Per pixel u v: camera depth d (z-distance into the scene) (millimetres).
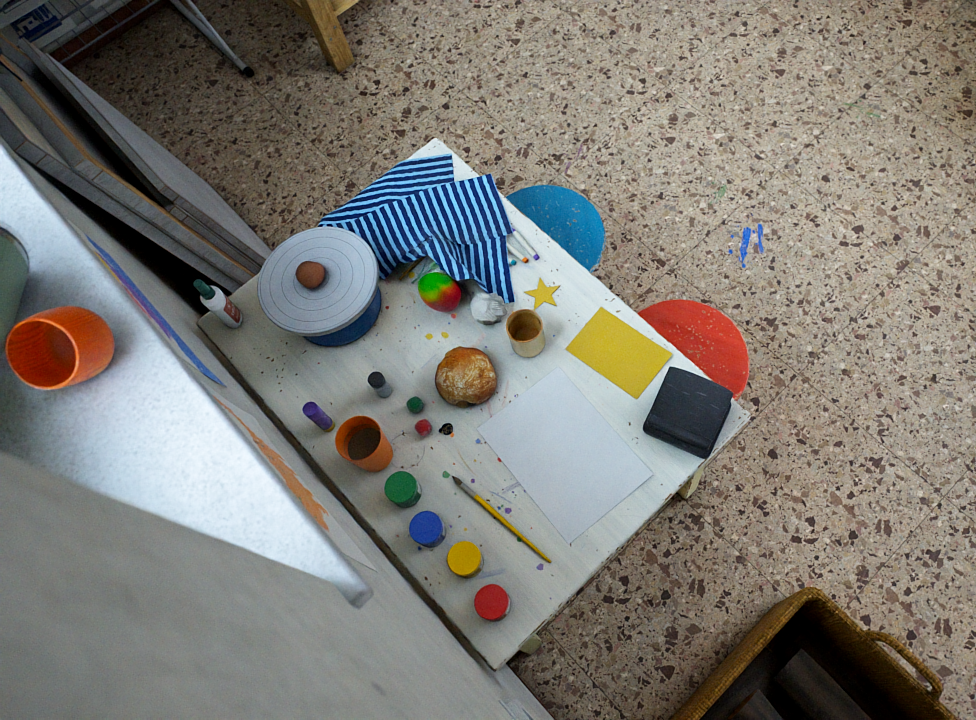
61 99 1754
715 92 2157
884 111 2103
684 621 1635
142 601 338
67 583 294
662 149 2094
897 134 2073
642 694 1586
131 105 2249
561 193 1723
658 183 2053
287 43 2309
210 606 404
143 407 793
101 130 1583
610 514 1228
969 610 1614
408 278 1409
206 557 460
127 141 1505
